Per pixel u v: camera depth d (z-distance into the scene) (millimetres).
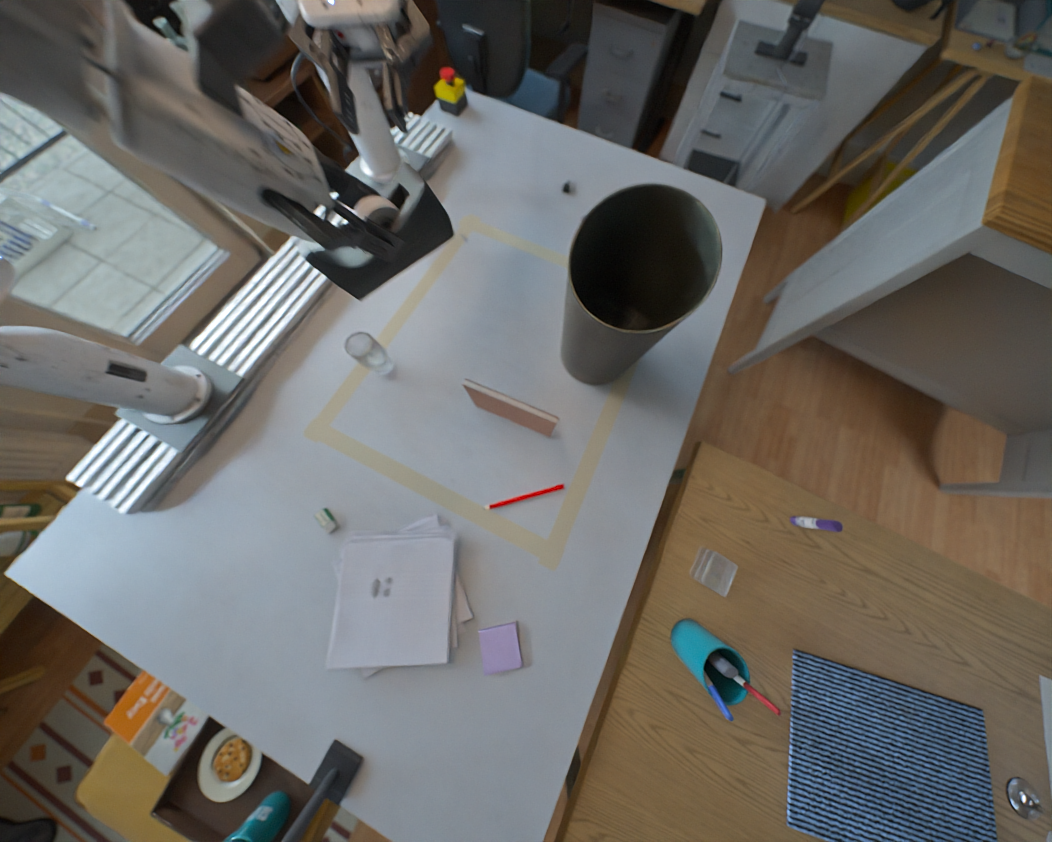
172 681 471
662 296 502
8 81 135
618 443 596
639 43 1375
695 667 440
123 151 1054
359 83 562
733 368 1440
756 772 473
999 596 553
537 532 546
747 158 1475
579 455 588
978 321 992
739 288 1632
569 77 2069
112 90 170
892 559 567
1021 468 1142
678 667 510
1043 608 549
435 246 331
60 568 512
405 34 265
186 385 531
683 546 566
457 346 650
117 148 1040
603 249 476
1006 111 774
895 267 813
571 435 599
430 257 715
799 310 1172
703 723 489
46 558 515
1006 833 458
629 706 493
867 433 1411
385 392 616
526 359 645
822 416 1430
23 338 363
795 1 1149
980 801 465
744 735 486
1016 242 641
